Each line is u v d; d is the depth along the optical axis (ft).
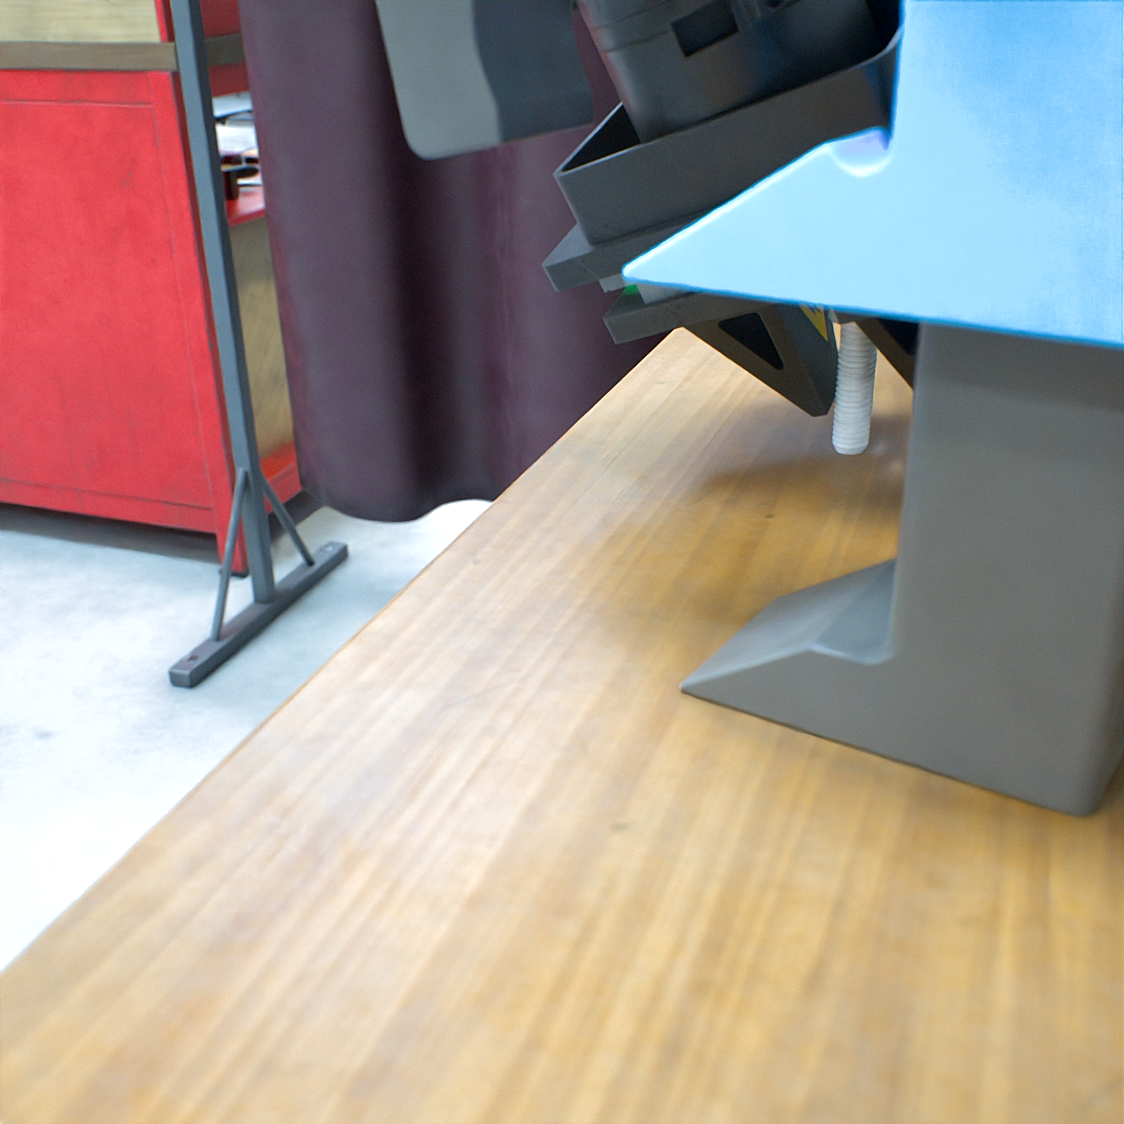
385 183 5.795
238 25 6.845
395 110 5.731
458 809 0.659
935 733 0.667
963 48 0.474
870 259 0.524
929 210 0.503
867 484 1.041
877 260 0.522
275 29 5.545
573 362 5.599
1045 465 0.582
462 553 0.937
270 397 8.038
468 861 0.621
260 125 5.895
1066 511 0.585
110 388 7.368
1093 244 0.474
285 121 5.722
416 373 6.255
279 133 5.771
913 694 0.666
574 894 0.598
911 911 0.583
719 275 0.565
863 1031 0.520
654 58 0.881
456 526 8.233
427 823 0.649
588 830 0.641
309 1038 0.522
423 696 0.759
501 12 0.703
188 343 7.038
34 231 7.093
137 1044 0.521
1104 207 0.467
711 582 0.887
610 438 1.149
